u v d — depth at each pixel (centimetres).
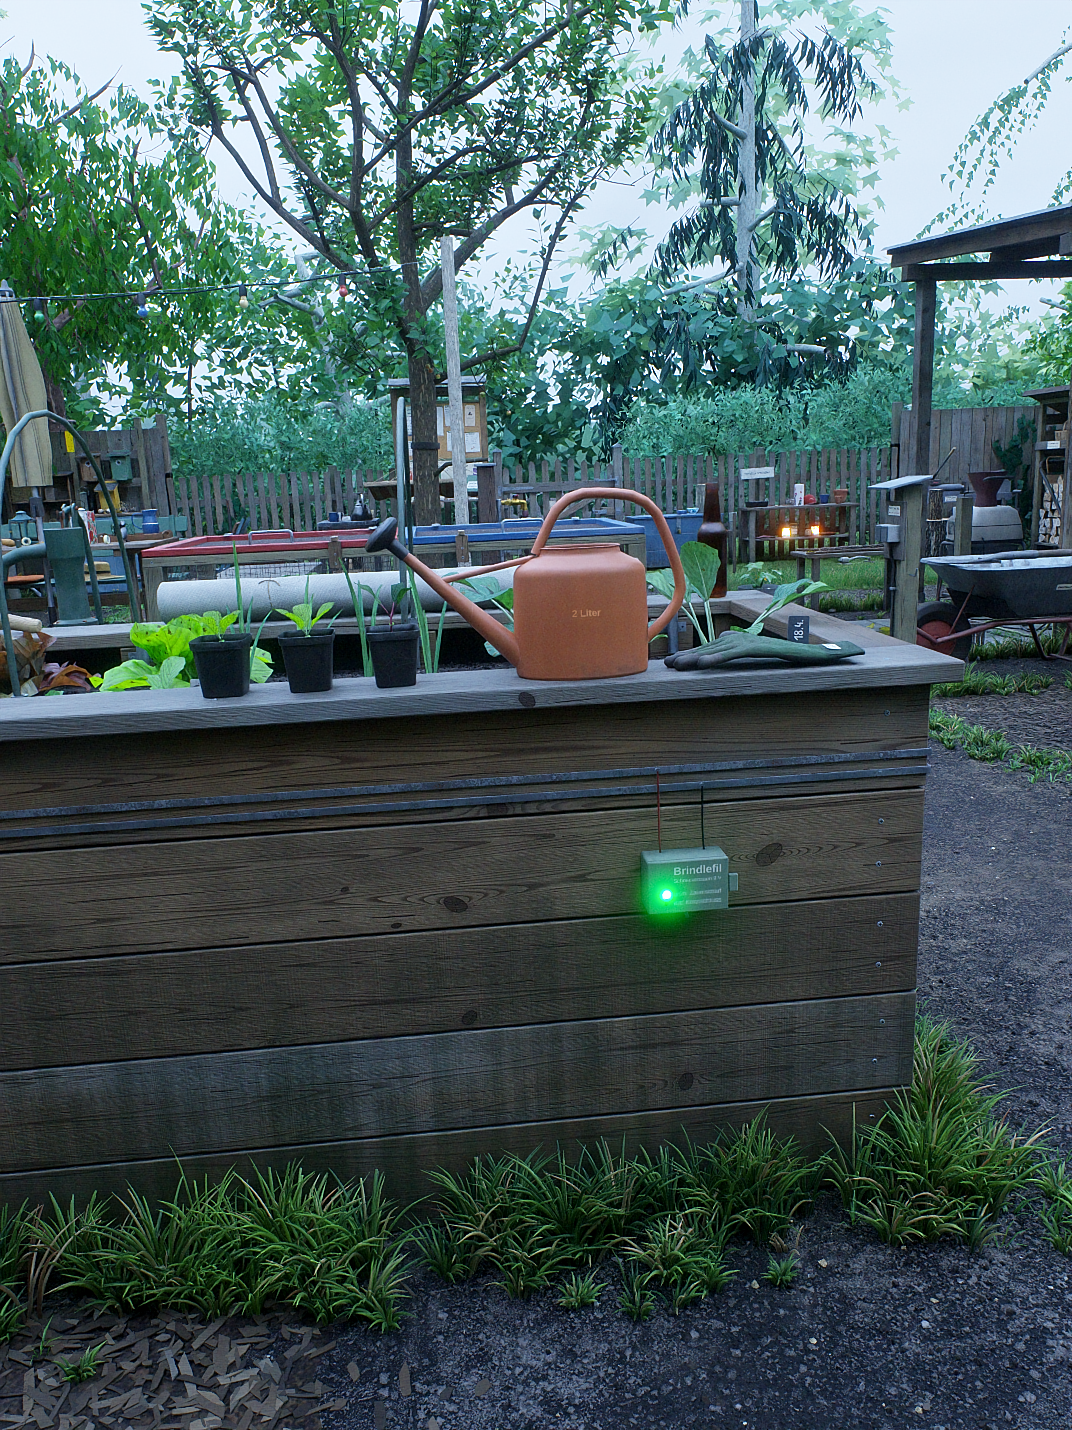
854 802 142.2
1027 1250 141.5
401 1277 141.3
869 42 1960.1
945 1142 147.0
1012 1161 154.6
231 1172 145.1
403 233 624.9
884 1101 152.9
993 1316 131.0
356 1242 139.8
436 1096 145.7
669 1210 149.3
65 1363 129.3
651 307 1806.7
